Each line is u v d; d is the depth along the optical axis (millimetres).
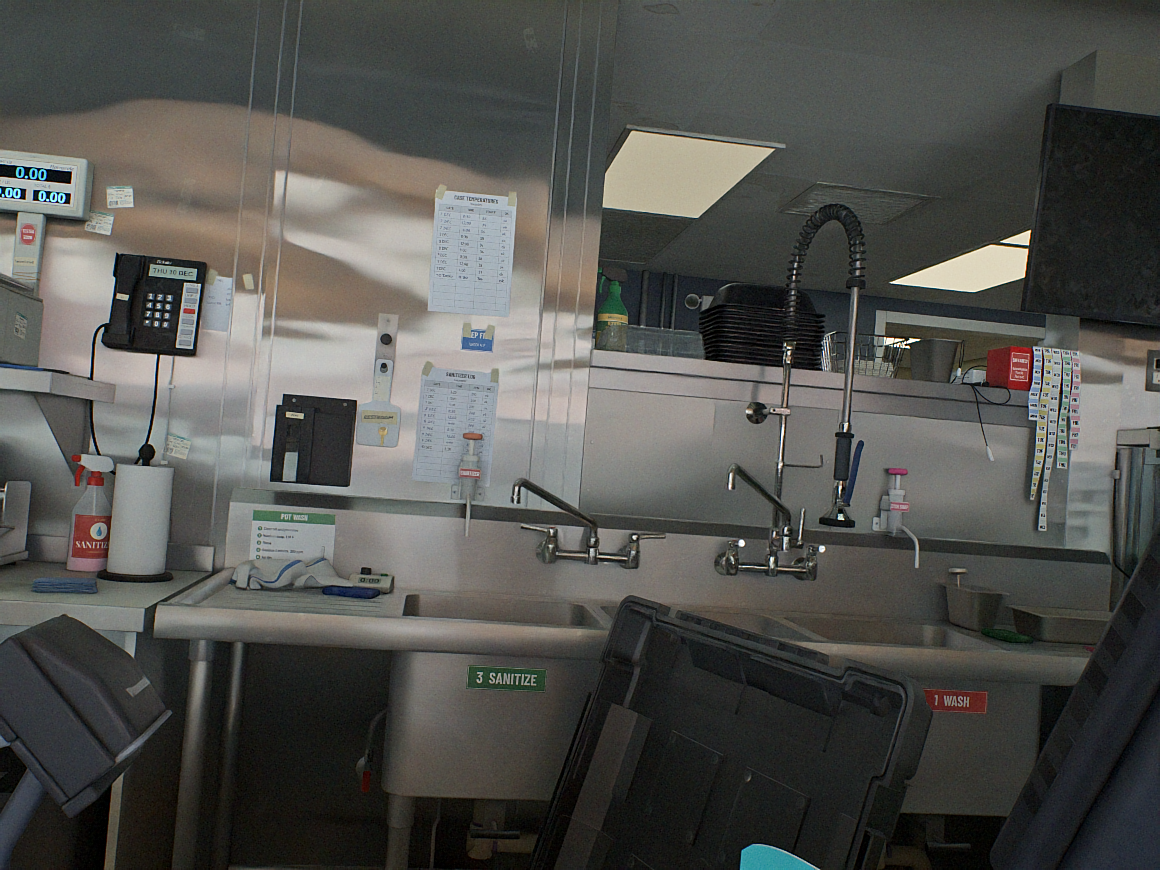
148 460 2264
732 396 2665
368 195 2548
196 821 1902
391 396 2545
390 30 2564
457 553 2501
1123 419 2826
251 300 2501
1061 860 564
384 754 1956
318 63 2537
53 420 2234
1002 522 2769
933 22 2756
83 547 2287
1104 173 2652
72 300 2444
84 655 539
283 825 2487
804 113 3512
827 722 1370
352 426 2446
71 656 528
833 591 2635
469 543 2505
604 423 2620
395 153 2559
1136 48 2815
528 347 2596
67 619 571
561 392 2601
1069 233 2658
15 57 2437
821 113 3499
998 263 5473
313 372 2520
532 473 2588
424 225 2566
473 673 1948
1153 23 2662
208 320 2486
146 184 2473
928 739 2075
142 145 2474
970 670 2045
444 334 2567
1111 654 502
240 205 2500
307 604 2113
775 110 3505
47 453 2429
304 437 2422
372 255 2546
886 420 2728
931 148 3765
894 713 1283
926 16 2725
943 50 2925
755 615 2513
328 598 2219
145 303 2423
